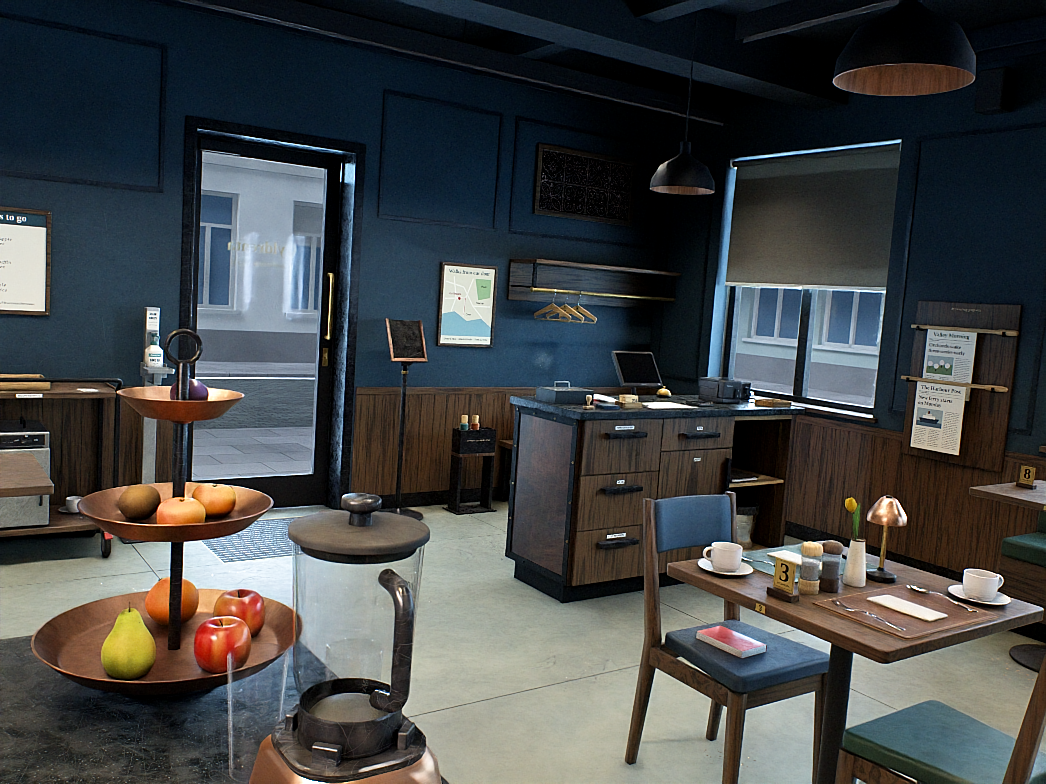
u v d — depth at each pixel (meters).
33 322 4.818
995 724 3.424
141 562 4.645
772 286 6.323
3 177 4.664
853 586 2.468
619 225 6.945
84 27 4.788
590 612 4.354
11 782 1.001
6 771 1.022
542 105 6.431
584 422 4.314
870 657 2.029
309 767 0.817
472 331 6.319
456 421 6.340
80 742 1.096
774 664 2.649
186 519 1.183
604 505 4.437
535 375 6.673
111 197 4.956
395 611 0.783
